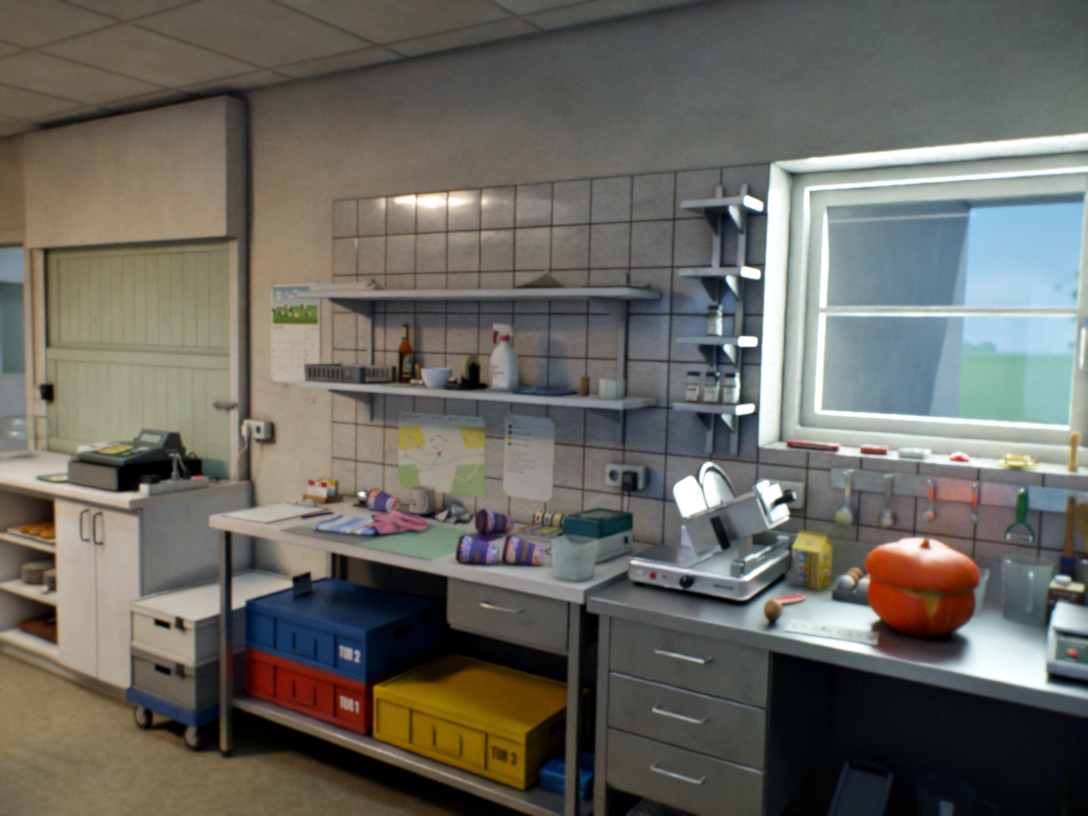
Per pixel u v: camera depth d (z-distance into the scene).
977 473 2.387
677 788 2.217
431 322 3.366
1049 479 2.296
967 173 2.543
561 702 2.864
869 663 1.929
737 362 2.708
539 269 3.095
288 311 3.780
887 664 1.908
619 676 2.288
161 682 3.359
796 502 2.606
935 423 2.662
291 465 3.827
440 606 3.281
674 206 2.813
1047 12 2.244
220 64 3.474
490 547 2.593
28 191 4.615
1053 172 2.450
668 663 2.211
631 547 2.789
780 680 2.157
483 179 3.204
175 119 3.940
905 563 2.008
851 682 2.598
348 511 3.335
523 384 3.156
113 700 3.749
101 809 2.899
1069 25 2.220
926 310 2.665
